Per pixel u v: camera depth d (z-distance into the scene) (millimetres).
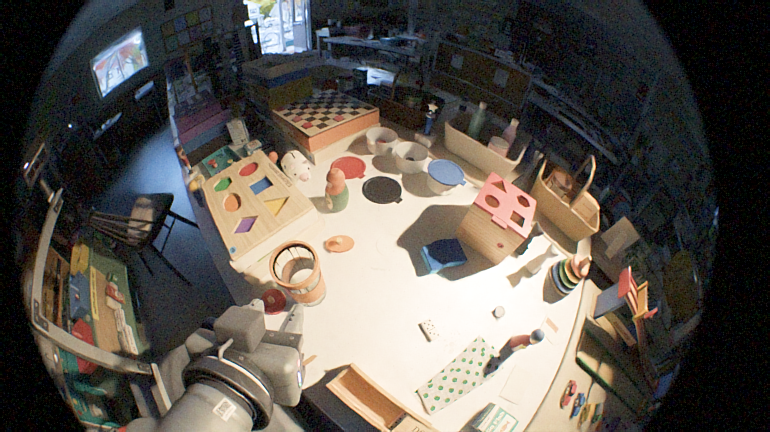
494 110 2090
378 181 675
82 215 426
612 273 466
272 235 440
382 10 4606
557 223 578
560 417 214
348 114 722
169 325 925
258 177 530
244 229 440
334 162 725
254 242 413
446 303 450
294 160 612
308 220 496
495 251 485
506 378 327
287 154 624
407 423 266
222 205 470
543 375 310
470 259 519
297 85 882
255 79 834
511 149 777
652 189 780
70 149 557
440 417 292
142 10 958
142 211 888
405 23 5573
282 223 445
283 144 797
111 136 1977
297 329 196
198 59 1262
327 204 584
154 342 820
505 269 499
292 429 309
